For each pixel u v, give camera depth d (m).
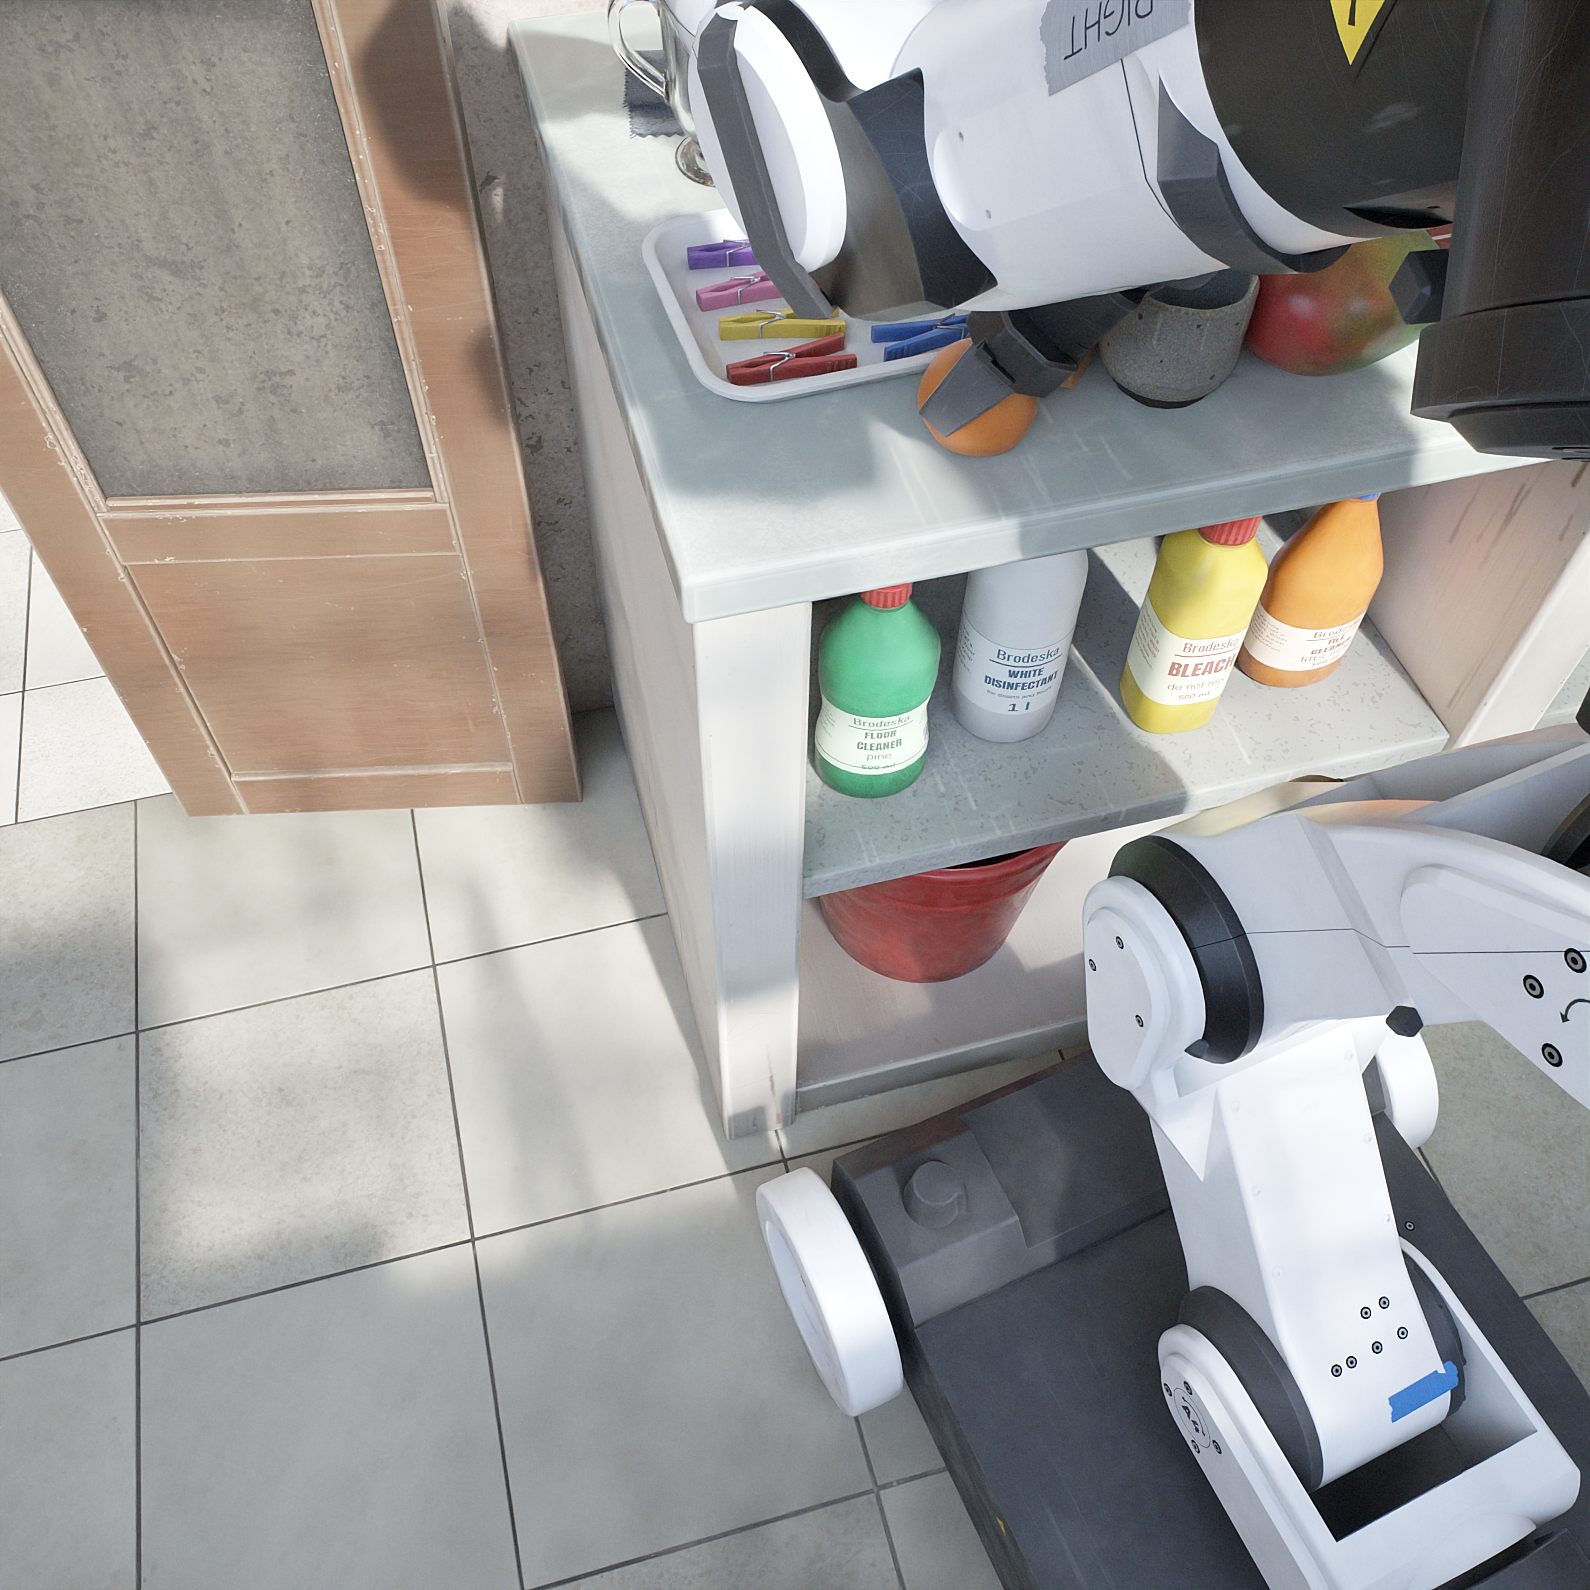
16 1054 1.436
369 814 1.612
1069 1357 1.110
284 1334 1.279
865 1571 1.173
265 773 1.545
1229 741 1.137
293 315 1.097
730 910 1.044
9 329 1.083
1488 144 0.218
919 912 1.274
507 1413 1.242
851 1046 1.384
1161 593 1.044
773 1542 1.185
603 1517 1.195
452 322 1.096
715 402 0.804
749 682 0.844
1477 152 0.222
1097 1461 1.066
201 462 1.207
